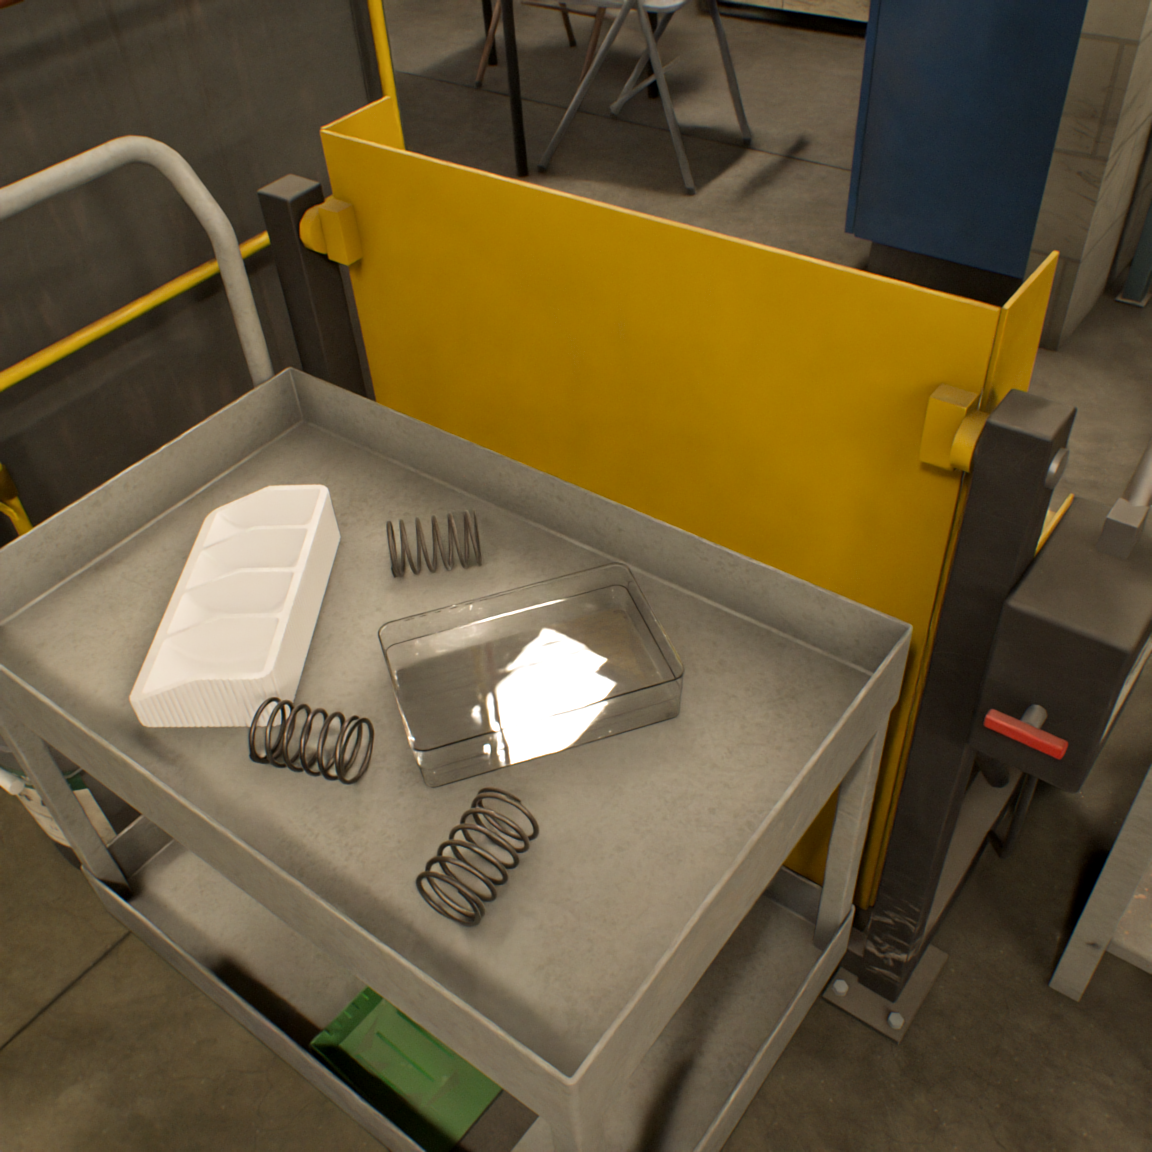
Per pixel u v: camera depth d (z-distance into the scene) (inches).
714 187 120.56
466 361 48.45
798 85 139.58
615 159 127.47
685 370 41.03
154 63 61.20
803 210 115.30
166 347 68.79
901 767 46.87
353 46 71.24
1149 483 35.75
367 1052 47.17
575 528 43.97
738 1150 50.24
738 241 36.43
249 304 47.04
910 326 34.36
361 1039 47.60
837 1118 50.94
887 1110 51.04
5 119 56.14
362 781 36.67
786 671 38.83
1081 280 90.90
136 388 68.21
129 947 59.65
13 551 42.55
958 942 56.64
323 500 43.57
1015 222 93.99
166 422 70.92
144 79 61.10
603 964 31.48
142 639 42.17
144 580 44.58
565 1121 28.17
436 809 35.67
